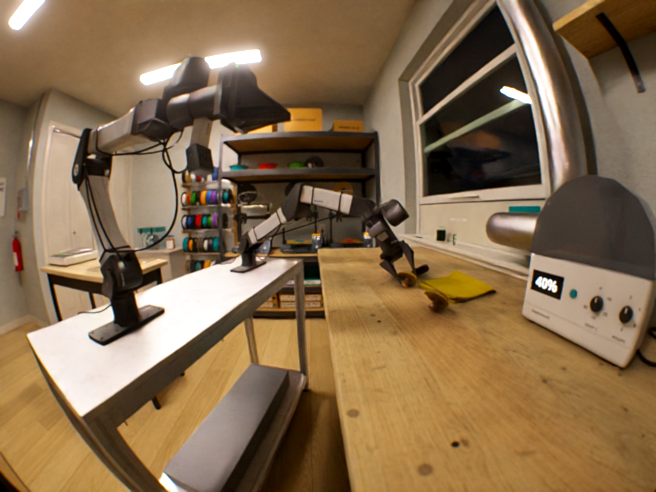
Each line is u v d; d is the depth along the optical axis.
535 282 0.293
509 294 0.443
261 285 0.701
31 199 0.880
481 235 0.891
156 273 1.074
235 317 0.518
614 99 0.179
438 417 0.160
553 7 0.213
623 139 0.189
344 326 0.373
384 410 0.182
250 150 2.529
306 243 2.199
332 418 0.959
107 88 1.314
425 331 0.337
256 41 1.352
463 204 1.023
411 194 1.553
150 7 0.680
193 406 0.914
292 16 1.118
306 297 2.214
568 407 0.105
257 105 0.277
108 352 0.242
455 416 0.156
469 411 0.158
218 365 1.349
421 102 1.431
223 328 0.463
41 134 0.848
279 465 0.643
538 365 0.189
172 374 0.288
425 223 1.449
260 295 0.664
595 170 0.287
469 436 0.127
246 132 0.319
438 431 0.143
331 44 1.467
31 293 0.935
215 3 0.860
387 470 0.111
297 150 2.611
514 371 0.195
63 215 1.313
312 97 2.437
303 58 1.655
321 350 1.647
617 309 0.128
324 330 1.977
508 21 0.400
